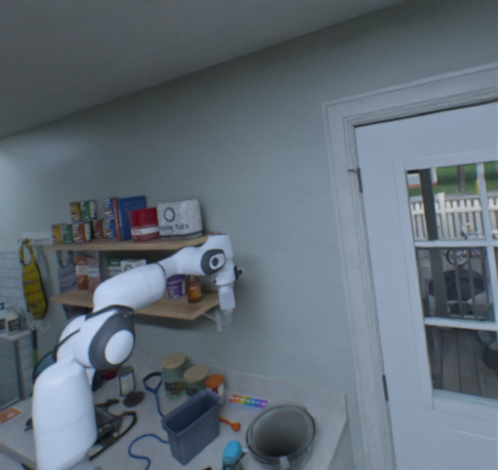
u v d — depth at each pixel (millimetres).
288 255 1369
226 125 1481
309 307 1337
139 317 1821
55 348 751
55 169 2124
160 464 1154
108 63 1330
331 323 1296
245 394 1478
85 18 982
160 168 1686
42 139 2176
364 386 1230
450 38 1056
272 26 1182
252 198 1437
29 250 2212
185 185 1613
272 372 1436
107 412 1399
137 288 836
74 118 2002
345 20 1205
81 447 683
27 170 2282
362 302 1219
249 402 1385
